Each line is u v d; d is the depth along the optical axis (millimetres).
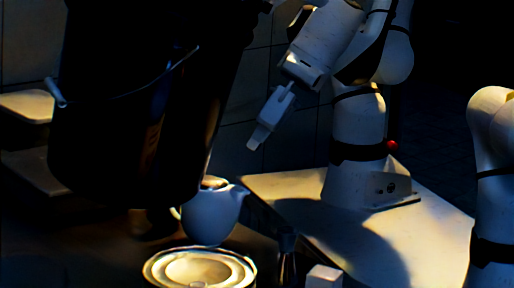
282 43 3059
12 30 2435
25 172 2043
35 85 2505
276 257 1941
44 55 2508
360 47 2088
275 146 3115
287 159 3161
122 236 1966
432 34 7093
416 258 2176
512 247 1922
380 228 2309
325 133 3258
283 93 1907
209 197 1922
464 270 2139
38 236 1929
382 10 2142
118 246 1923
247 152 3040
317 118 3220
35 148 2174
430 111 6079
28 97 2391
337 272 1681
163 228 2018
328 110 3248
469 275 1975
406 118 5913
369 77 2104
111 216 2048
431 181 5000
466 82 6745
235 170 3019
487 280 1942
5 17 2416
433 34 7101
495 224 1924
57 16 2514
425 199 2495
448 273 2119
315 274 1663
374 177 2404
